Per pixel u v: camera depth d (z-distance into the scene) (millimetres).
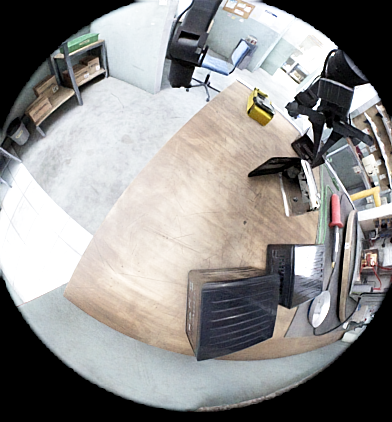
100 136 1045
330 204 369
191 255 193
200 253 198
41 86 535
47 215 750
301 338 214
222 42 2052
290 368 131
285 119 406
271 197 273
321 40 1107
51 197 791
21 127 575
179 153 229
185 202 211
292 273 168
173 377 89
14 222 580
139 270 166
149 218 188
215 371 122
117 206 177
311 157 328
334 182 412
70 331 76
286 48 2013
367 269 238
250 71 2479
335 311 280
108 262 155
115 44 784
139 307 152
